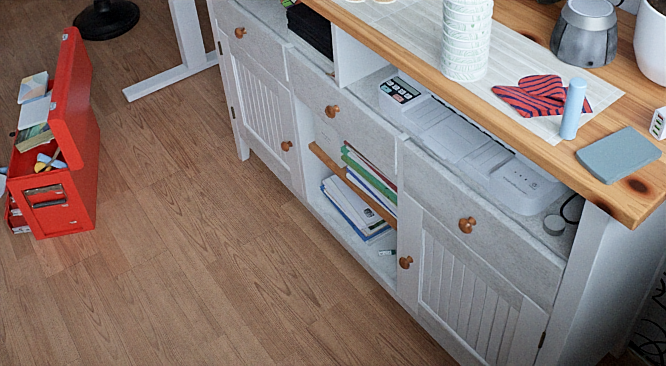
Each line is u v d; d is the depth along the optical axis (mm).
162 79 2667
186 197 2160
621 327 1396
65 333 1727
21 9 3323
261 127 1993
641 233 1068
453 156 1175
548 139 931
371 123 1353
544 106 981
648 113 962
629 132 916
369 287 1828
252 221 2060
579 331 1133
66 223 2022
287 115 1744
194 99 2602
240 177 2227
